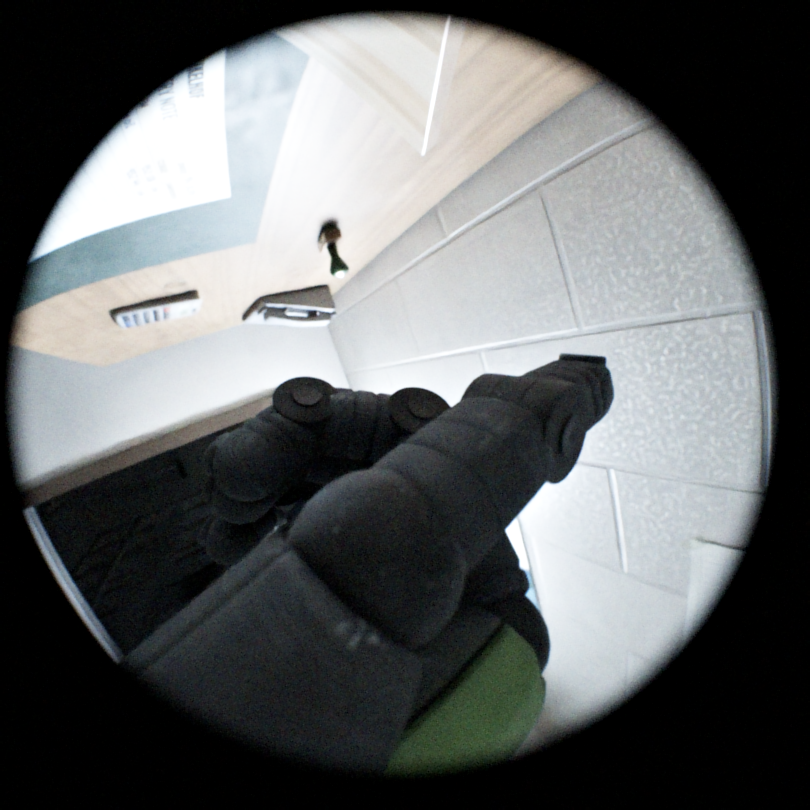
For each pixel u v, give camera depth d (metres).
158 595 4.213
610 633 0.568
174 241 0.368
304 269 0.697
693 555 0.387
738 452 0.311
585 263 0.397
